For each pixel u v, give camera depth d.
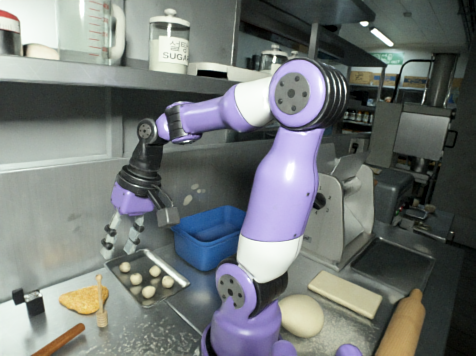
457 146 2.773
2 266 0.519
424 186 3.433
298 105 0.242
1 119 0.512
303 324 0.511
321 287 0.656
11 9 0.480
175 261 0.736
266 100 0.274
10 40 0.347
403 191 1.232
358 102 1.073
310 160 0.271
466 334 1.626
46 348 0.429
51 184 0.553
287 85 0.247
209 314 0.564
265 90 0.272
